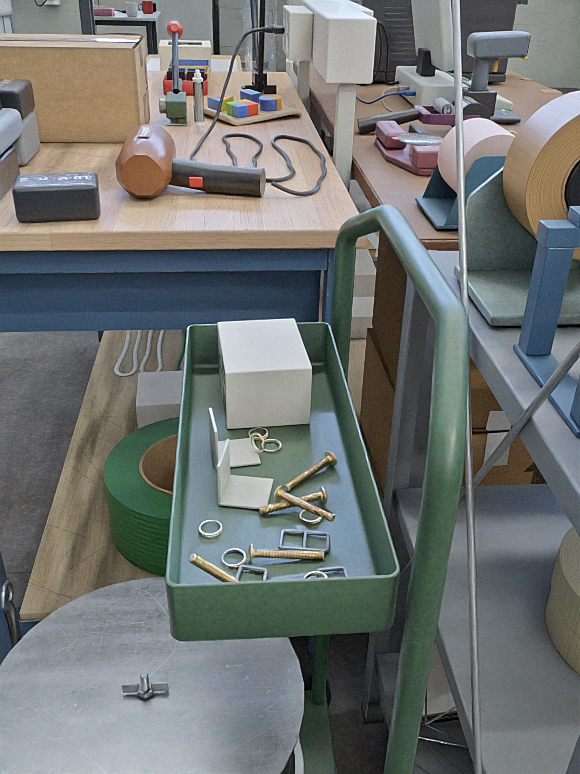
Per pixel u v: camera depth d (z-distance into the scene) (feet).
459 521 3.523
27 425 7.160
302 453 2.497
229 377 2.497
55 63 4.350
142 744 2.743
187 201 3.612
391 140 4.426
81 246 3.246
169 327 3.794
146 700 2.902
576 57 15.126
